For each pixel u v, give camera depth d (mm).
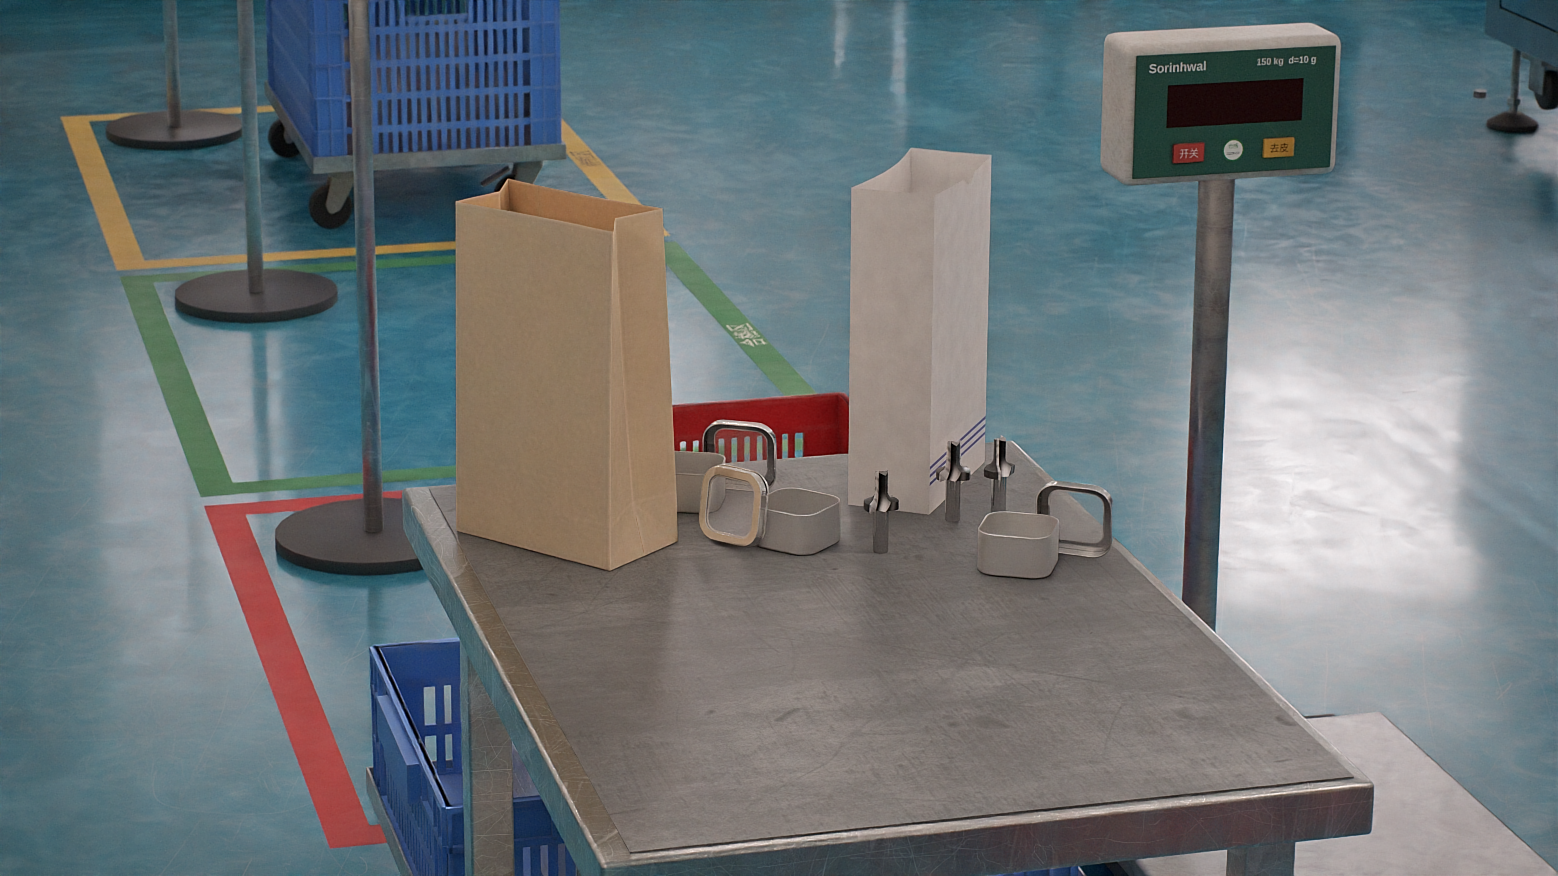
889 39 7999
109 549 4890
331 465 5226
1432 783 3939
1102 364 5710
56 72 7648
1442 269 6244
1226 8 8337
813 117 7292
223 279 6081
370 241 4788
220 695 4405
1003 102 7426
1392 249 6365
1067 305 6023
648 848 2485
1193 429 4021
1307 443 5343
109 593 4732
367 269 4797
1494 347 5808
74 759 4219
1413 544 4933
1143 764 2625
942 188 3208
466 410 3050
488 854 3237
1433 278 6190
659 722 2695
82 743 4264
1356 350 5789
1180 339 5841
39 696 4400
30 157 6948
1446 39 8027
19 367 5668
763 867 2495
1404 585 4783
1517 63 7191
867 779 2597
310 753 4238
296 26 6532
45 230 6443
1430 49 7928
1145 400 5536
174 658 4519
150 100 7406
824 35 8036
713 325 5904
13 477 5170
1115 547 3061
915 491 3131
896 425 3120
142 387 5574
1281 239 6425
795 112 7333
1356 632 4622
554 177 6821
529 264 2975
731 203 6645
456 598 2957
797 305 6016
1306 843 3790
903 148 7049
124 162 6914
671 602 2930
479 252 3003
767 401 4789
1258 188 6767
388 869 3940
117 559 4853
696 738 2666
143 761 4215
